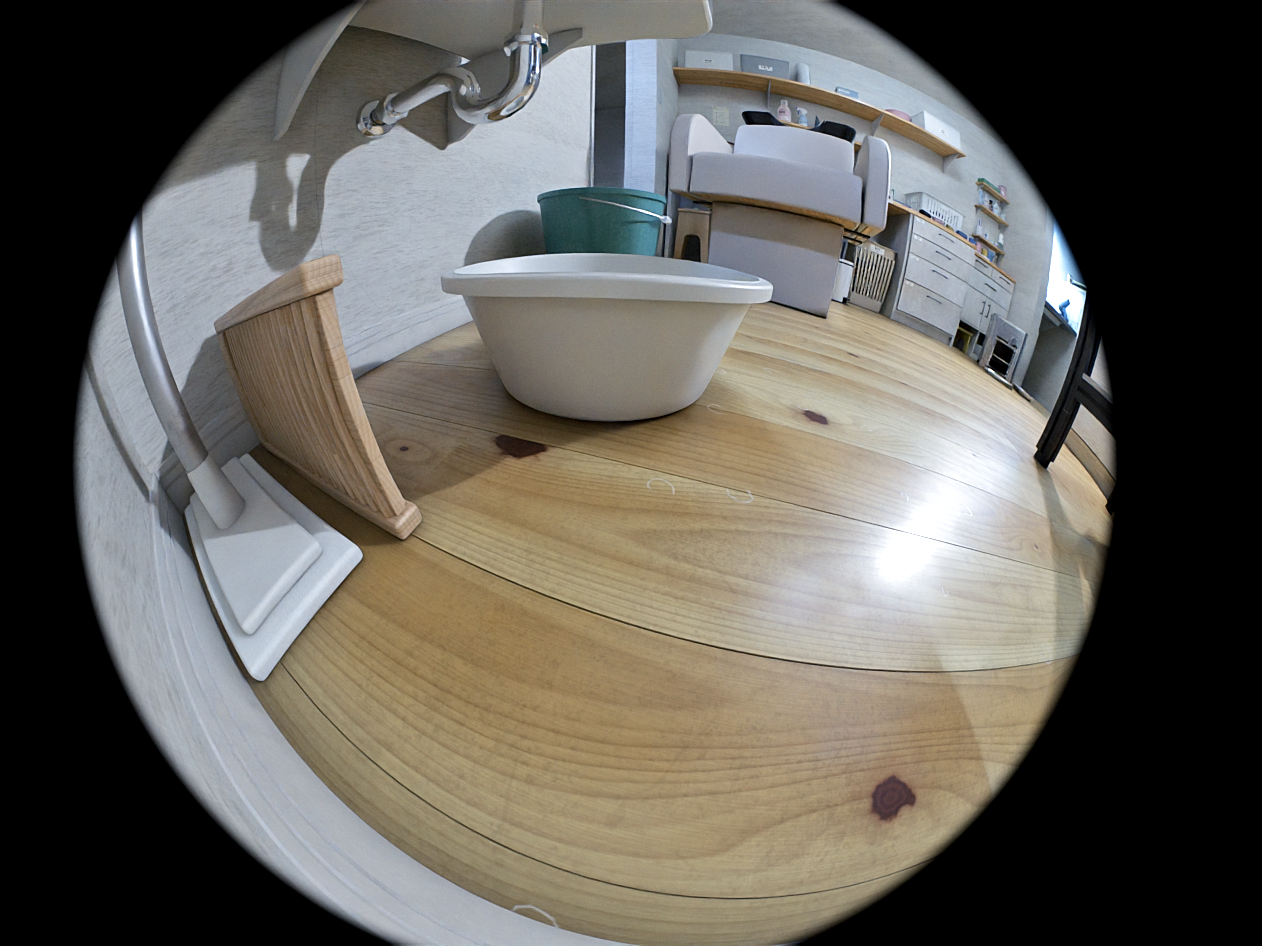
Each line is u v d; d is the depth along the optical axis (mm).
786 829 54
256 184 126
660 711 103
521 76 153
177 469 143
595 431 255
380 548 160
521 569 157
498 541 170
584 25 160
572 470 218
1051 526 127
